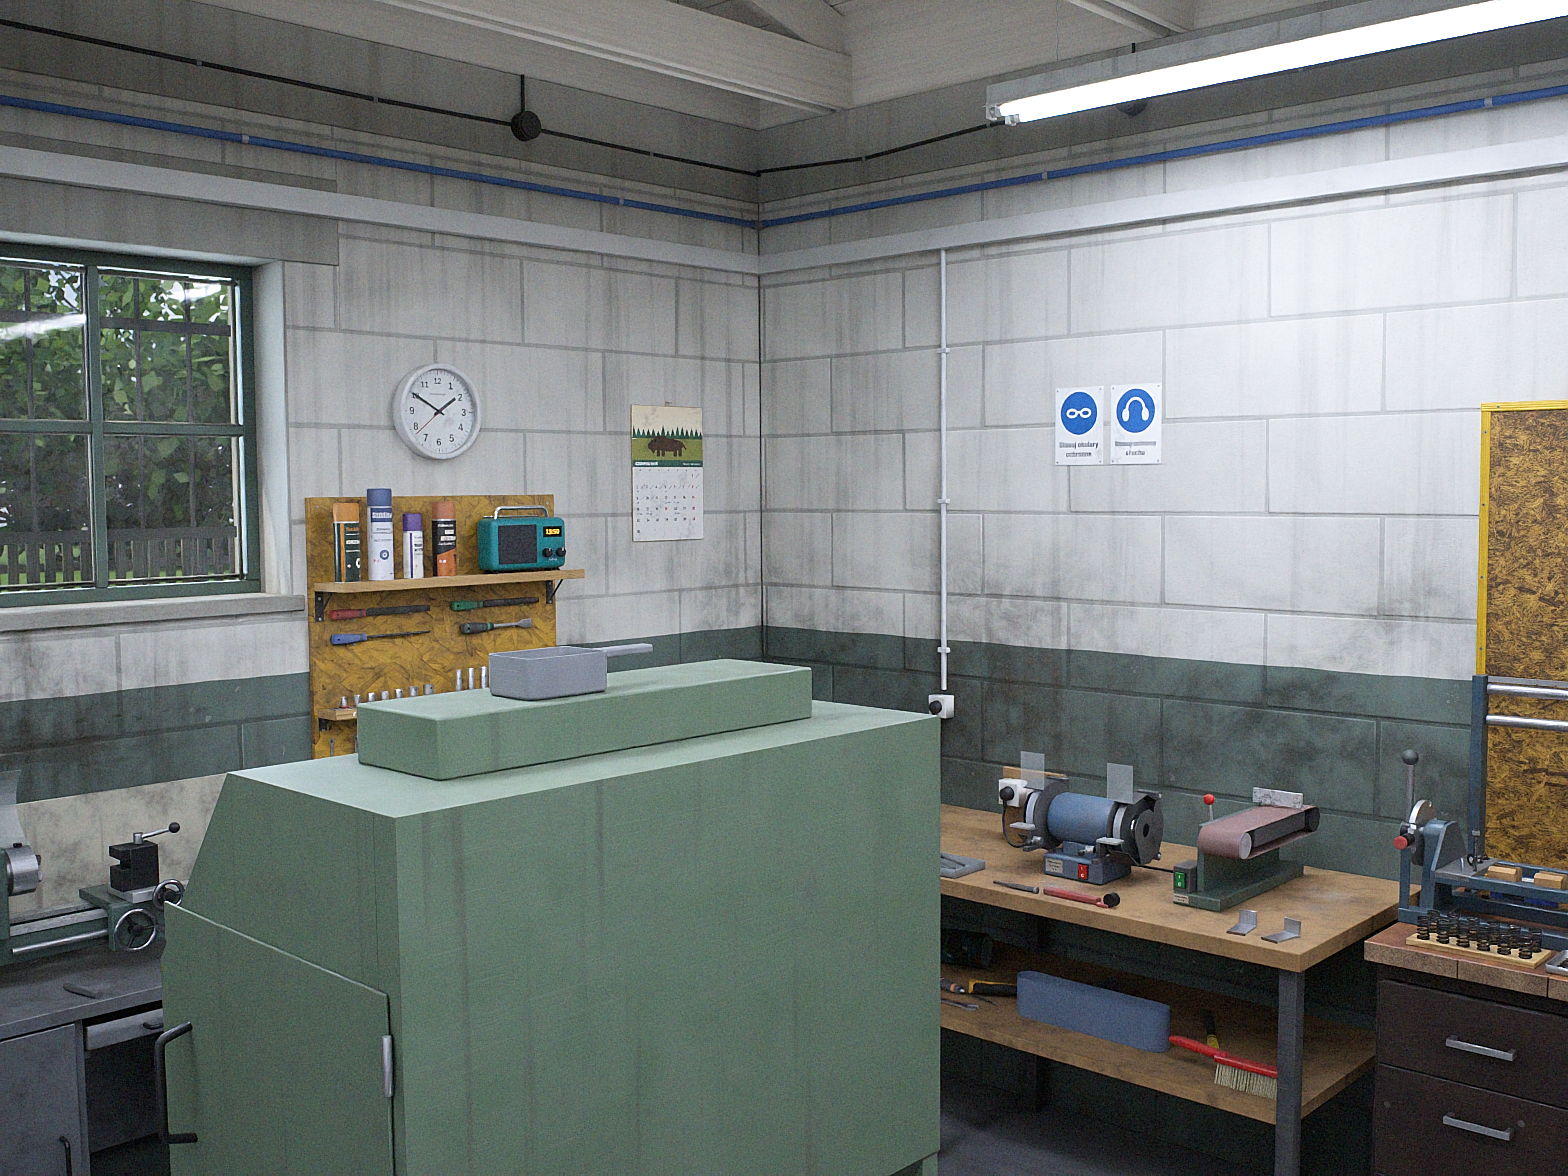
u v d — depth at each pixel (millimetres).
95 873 3411
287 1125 1635
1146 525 4088
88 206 3434
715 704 1934
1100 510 4184
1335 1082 3345
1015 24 4310
